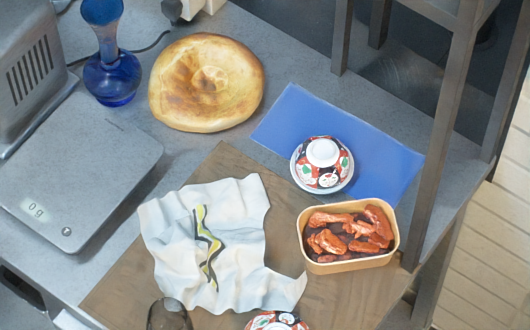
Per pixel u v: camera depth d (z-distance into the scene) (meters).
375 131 2.235
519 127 2.113
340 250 2.053
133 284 2.071
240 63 2.267
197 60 2.286
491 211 2.370
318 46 2.426
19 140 2.192
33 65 2.099
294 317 1.972
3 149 2.179
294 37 2.438
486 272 2.558
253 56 2.277
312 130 2.236
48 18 2.062
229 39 2.295
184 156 2.208
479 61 3.439
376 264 2.079
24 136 2.198
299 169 2.138
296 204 2.156
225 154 2.210
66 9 2.388
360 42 2.432
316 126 2.240
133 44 2.342
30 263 2.091
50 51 2.127
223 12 2.385
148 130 2.238
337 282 2.075
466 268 2.599
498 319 2.677
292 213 2.146
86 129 2.179
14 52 2.024
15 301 2.816
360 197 2.162
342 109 2.264
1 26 2.026
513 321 2.640
